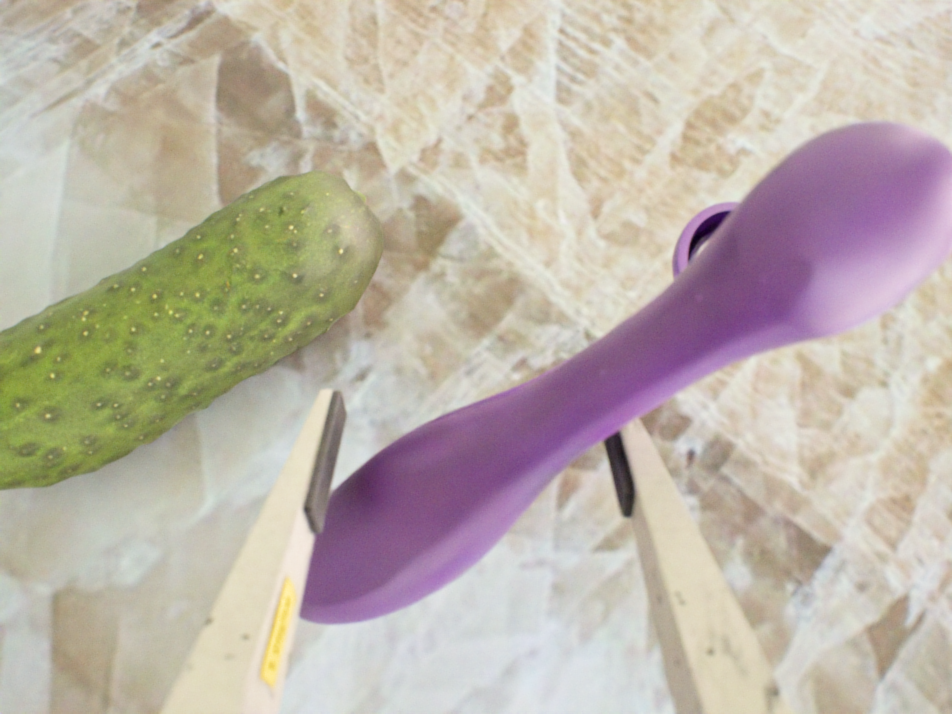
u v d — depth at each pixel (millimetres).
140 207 232
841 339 222
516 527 202
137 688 186
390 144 242
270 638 94
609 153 242
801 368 219
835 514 204
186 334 173
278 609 96
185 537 199
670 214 235
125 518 200
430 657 190
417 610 194
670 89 252
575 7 263
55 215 230
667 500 106
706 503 205
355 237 188
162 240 228
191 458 206
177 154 239
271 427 209
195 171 237
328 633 191
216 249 176
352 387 214
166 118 243
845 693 189
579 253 230
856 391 217
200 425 209
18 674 186
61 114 243
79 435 174
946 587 198
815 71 256
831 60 257
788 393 216
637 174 240
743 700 79
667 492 107
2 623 190
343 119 245
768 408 214
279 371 215
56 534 198
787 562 200
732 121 248
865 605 197
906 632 194
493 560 198
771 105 250
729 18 263
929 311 226
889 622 195
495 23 259
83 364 168
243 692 83
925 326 224
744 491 206
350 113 245
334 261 184
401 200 235
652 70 254
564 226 233
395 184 237
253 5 260
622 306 224
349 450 208
